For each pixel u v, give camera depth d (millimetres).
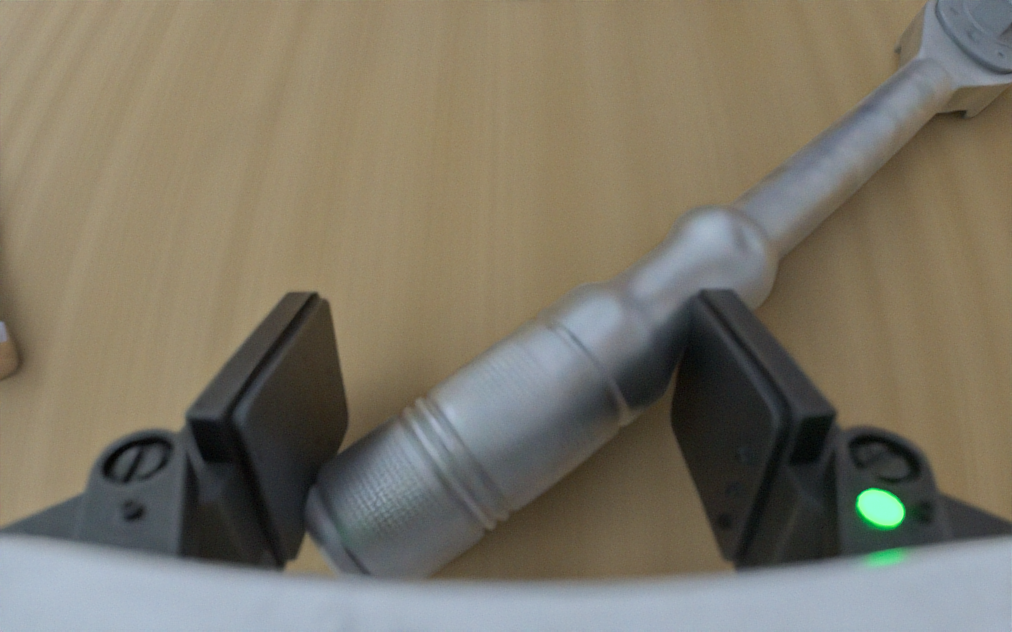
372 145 133
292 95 139
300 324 84
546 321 95
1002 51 121
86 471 105
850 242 124
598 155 132
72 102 141
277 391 72
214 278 121
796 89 141
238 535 62
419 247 123
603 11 150
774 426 61
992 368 113
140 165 132
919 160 134
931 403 110
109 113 139
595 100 138
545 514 104
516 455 82
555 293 119
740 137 134
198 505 56
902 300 119
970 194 130
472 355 115
